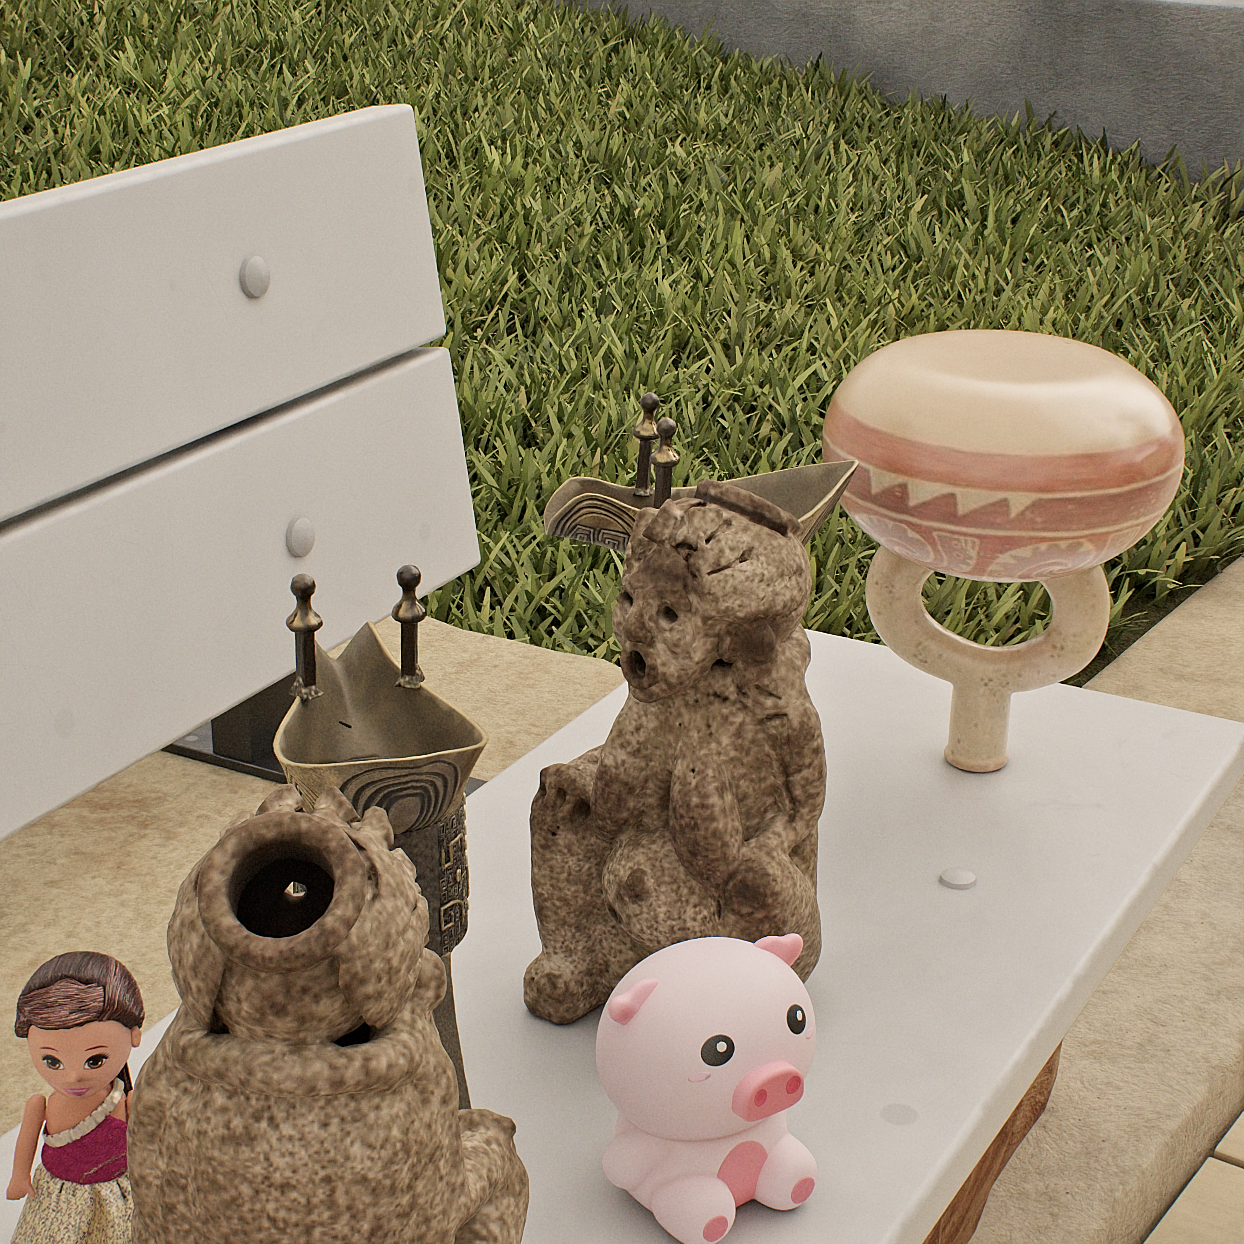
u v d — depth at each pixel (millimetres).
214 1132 581
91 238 968
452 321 2147
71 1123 697
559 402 1903
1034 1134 1177
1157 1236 1162
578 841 852
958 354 1020
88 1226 702
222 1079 572
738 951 753
